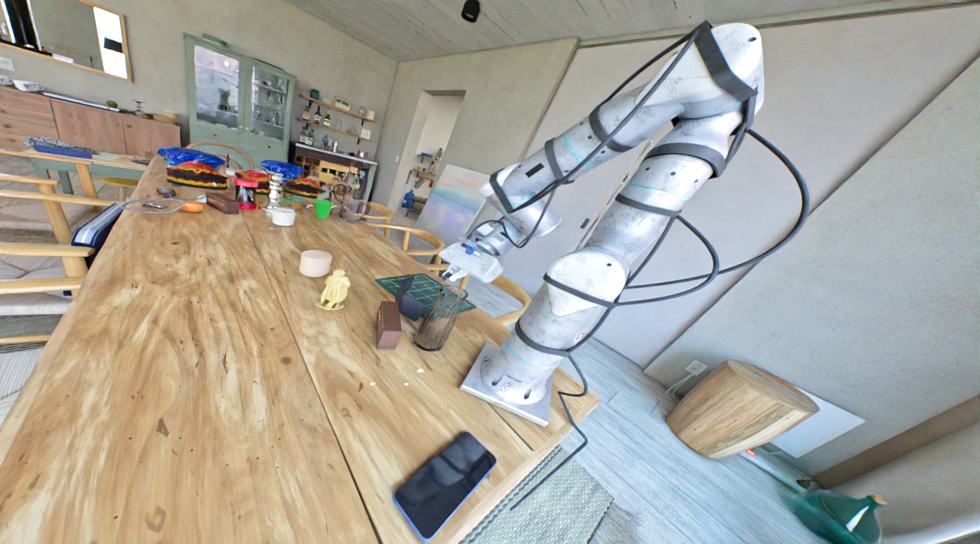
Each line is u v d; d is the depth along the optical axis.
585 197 2.386
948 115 1.194
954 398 1.206
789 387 1.347
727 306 1.715
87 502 0.284
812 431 1.445
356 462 0.388
